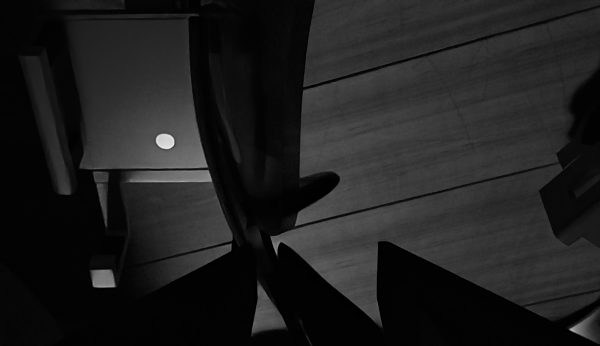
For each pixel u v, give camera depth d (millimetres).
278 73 84
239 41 101
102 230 456
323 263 470
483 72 391
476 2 369
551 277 475
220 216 449
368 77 394
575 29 377
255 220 105
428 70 391
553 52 384
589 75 392
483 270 472
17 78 396
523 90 397
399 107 404
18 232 458
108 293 487
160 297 104
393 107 404
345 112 406
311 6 80
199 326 95
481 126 410
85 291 487
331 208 445
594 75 392
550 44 382
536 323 93
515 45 382
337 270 474
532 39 380
